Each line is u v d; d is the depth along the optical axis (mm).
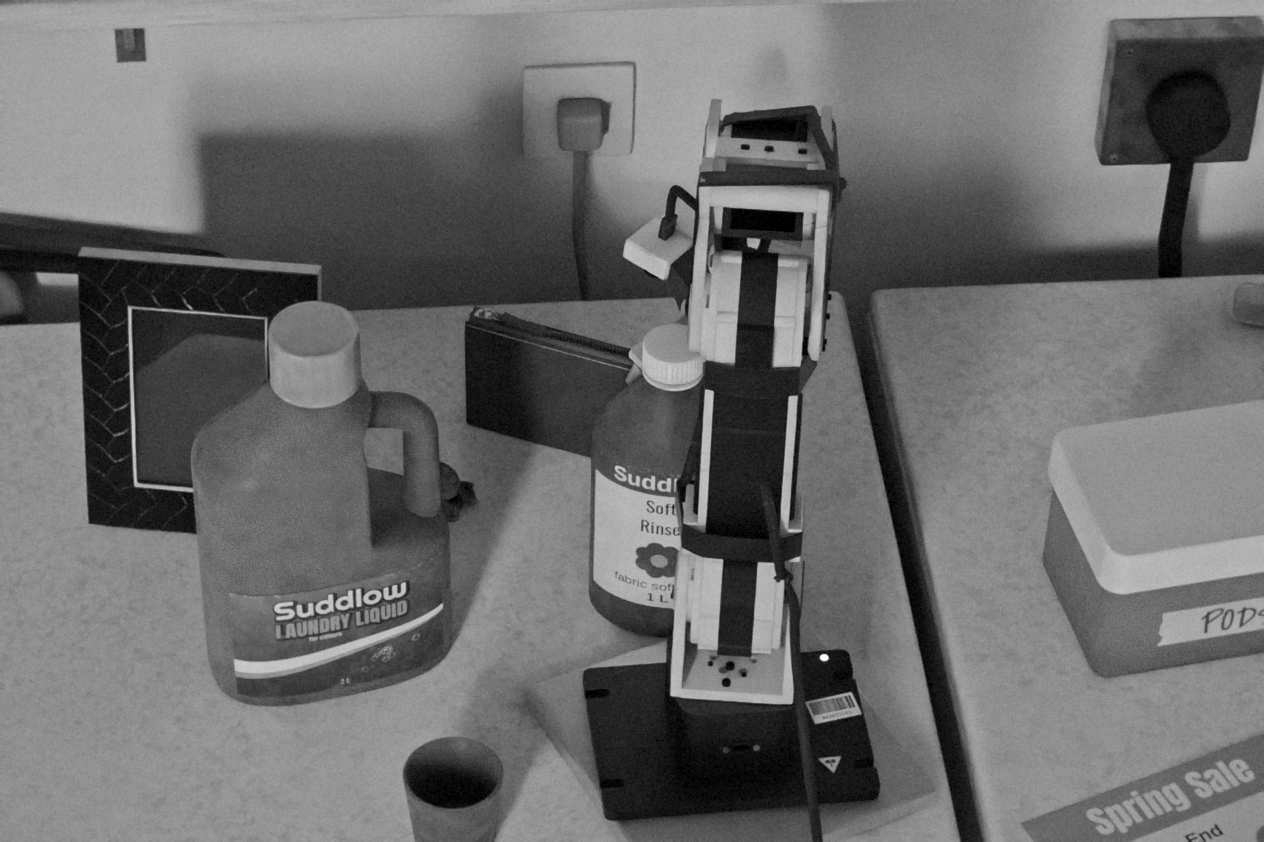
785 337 1987
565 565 2351
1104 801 2197
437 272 2639
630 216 2621
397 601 2204
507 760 2212
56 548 2348
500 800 2186
